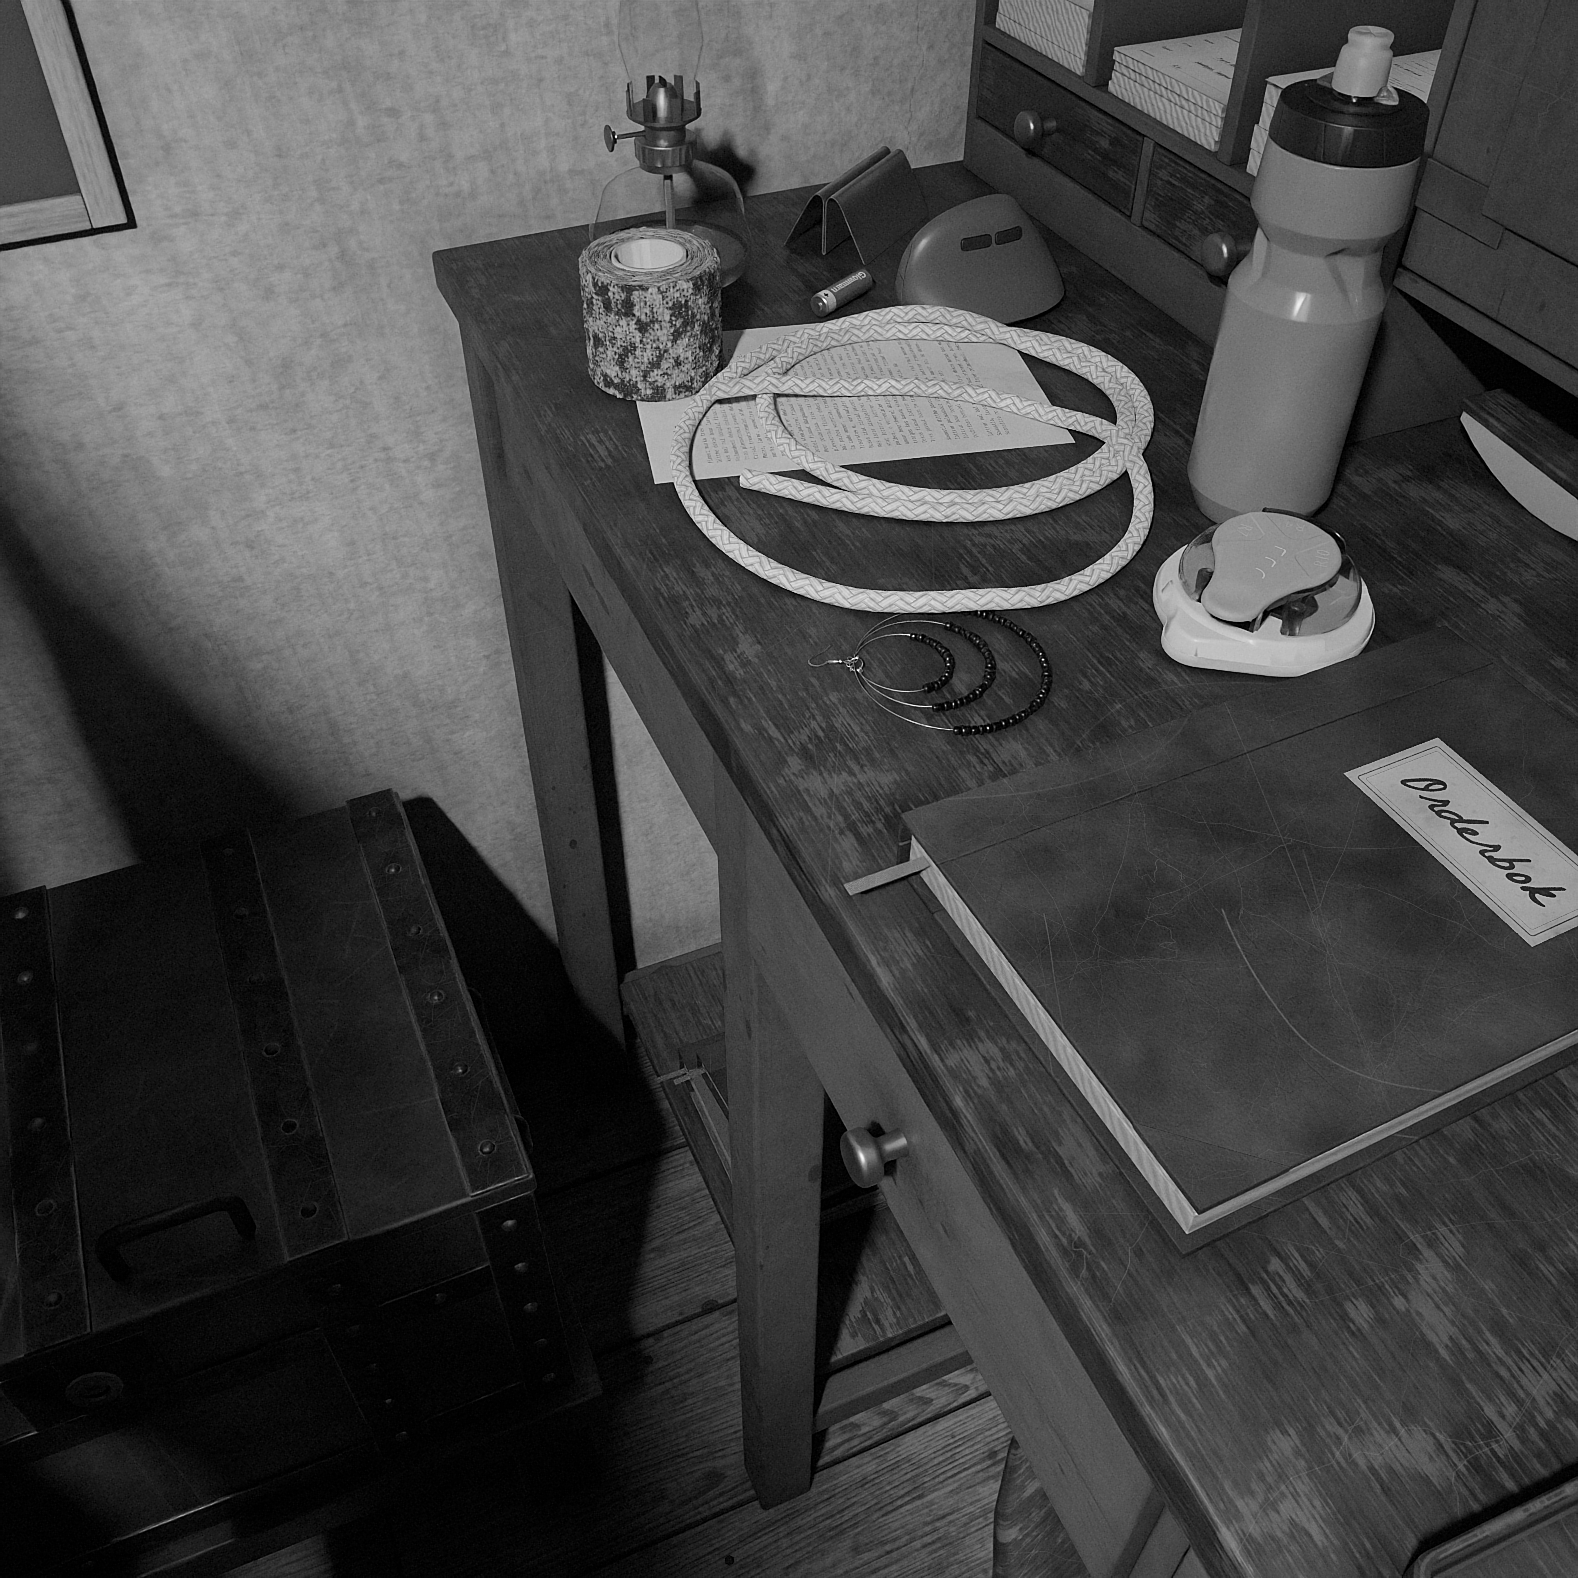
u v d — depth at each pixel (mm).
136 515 1074
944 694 663
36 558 1063
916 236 888
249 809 1290
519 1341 1113
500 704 1328
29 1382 900
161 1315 906
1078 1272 460
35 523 1046
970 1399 1390
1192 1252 464
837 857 590
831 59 1062
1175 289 917
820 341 888
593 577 903
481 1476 1336
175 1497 1067
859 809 610
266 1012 1065
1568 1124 499
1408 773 581
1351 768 584
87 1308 899
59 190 906
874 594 698
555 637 1204
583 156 1036
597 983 1517
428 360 1088
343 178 980
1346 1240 468
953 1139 517
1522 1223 472
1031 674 673
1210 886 538
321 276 1016
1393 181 626
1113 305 943
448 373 1101
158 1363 942
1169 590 694
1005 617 697
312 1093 1014
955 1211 562
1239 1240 468
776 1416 1178
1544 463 751
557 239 1016
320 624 1198
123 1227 893
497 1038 1635
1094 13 912
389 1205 956
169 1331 931
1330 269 656
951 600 692
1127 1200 478
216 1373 977
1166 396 858
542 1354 1141
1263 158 652
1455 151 690
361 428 1101
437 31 944
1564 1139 494
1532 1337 444
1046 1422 534
